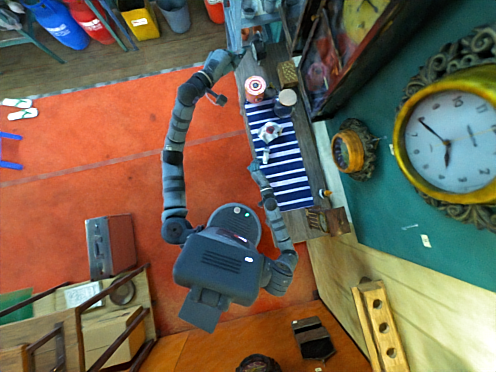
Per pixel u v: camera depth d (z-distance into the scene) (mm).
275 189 1075
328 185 1082
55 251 1788
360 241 852
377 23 395
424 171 423
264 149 1079
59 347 960
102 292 1187
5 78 1989
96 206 1836
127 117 1942
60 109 1952
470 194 326
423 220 521
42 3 1608
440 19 390
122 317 1465
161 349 1526
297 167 1089
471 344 486
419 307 620
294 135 1111
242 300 391
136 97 1968
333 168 983
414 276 611
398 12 365
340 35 661
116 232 1560
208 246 432
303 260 1778
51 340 967
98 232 1459
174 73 1999
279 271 625
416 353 682
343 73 540
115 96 1969
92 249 1456
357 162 657
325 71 807
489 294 423
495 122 294
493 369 444
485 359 459
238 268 410
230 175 1872
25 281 1757
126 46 2035
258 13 1072
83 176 1871
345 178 865
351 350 1138
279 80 1153
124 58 2018
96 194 1850
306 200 1067
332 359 1108
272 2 1010
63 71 2000
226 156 1894
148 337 1592
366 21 472
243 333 1493
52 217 1824
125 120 1938
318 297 1728
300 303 1734
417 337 660
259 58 1093
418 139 420
